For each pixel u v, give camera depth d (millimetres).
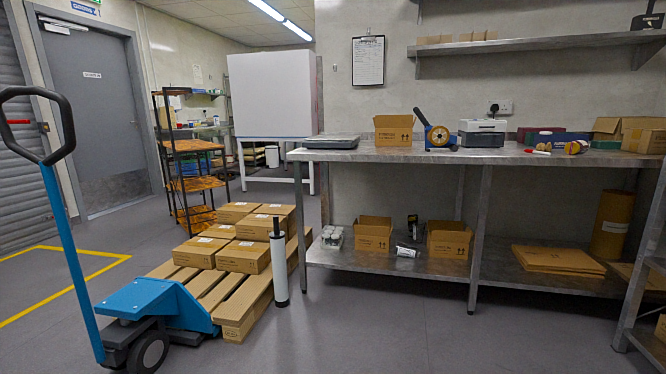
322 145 1694
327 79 2144
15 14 2552
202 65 4901
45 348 1464
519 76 1867
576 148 1329
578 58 1773
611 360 1331
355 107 2150
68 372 1325
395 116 1733
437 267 1716
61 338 1528
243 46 6091
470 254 1859
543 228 2072
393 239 2093
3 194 2457
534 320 1588
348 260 1815
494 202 2102
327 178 2273
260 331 1548
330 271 2108
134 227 2992
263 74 3663
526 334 1492
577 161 1292
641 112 1772
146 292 1330
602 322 1564
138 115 3878
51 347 1470
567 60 1788
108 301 1271
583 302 1724
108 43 3465
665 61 1685
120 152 3670
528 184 2019
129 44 3650
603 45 1710
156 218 3235
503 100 1892
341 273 2079
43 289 1960
